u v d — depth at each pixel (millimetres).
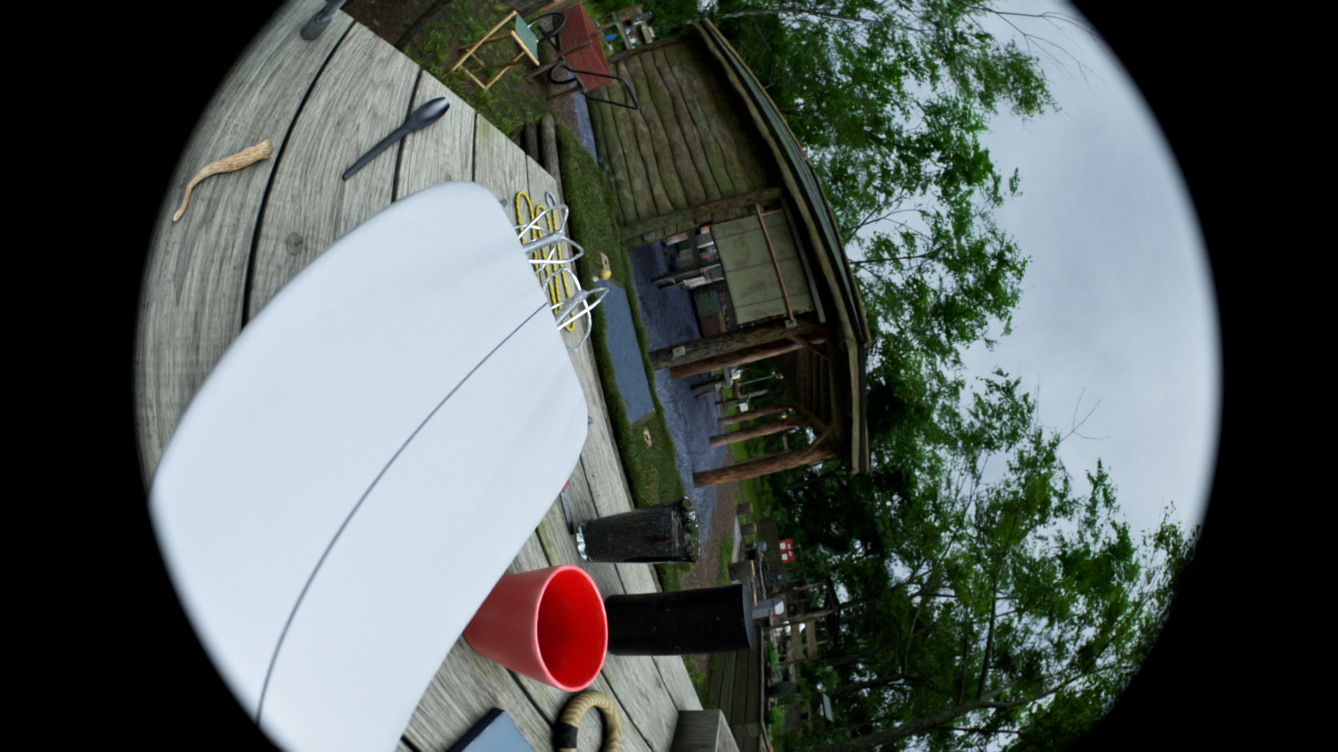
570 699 275
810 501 22898
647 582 605
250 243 82
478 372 71
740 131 3511
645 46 3546
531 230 500
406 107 222
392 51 168
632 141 3744
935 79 14114
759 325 3680
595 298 1691
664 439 2417
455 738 124
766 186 3505
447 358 62
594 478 534
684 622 373
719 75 3492
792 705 3684
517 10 1610
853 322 3248
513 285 92
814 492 22882
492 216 86
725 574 5320
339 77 114
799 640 5038
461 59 1090
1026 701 2704
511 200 451
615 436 1736
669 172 3681
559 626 260
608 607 414
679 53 3564
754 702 2459
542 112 2340
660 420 2467
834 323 3506
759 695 2547
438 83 267
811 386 7783
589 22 2134
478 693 177
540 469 86
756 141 3484
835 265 3235
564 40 1871
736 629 353
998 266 14475
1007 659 6496
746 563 5858
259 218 92
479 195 79
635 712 376
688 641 361
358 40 111
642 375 2346
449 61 1079
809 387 7792
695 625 367
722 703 2549
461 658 184
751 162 3513
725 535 6461
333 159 145
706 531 4848
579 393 121
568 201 1695
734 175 3552
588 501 494
